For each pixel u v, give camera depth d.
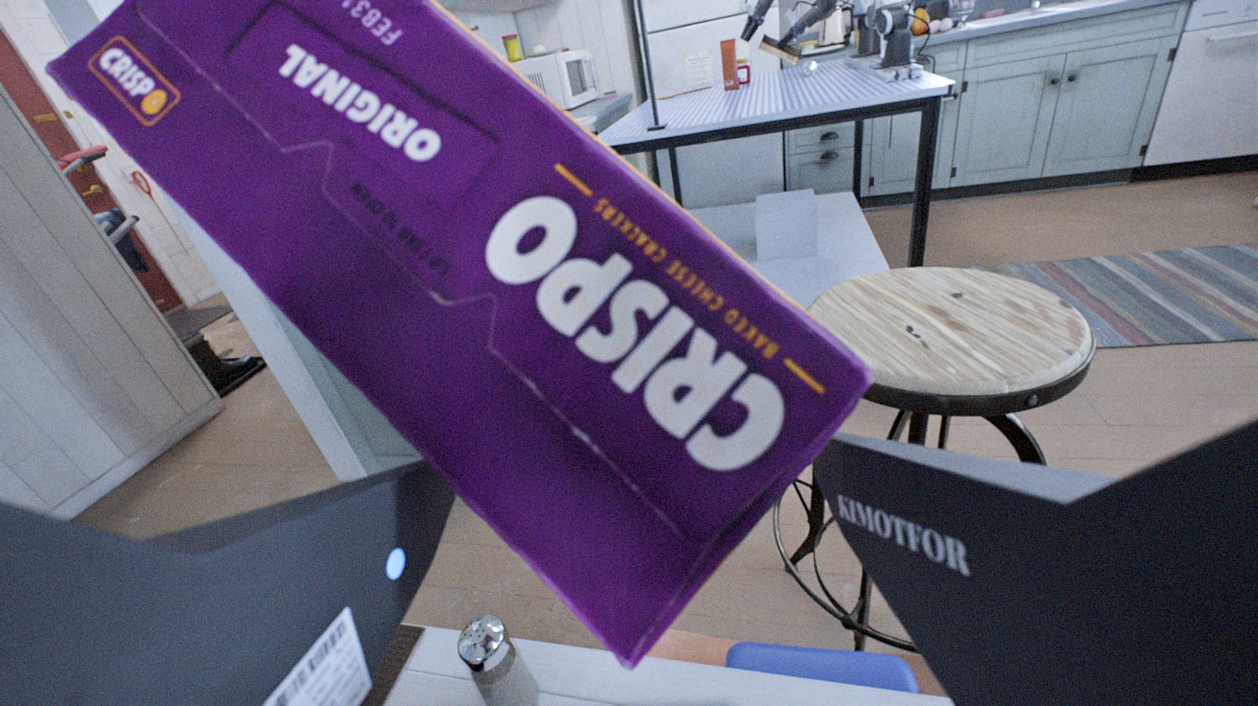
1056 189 3.015
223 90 0.099
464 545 1.524
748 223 2.792
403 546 0.089
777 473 0.081
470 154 0.094
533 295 0.089
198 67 0.101
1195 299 1.893
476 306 0.090
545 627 1.257
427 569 0.096
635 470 0.083
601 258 0.089
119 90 0.102
